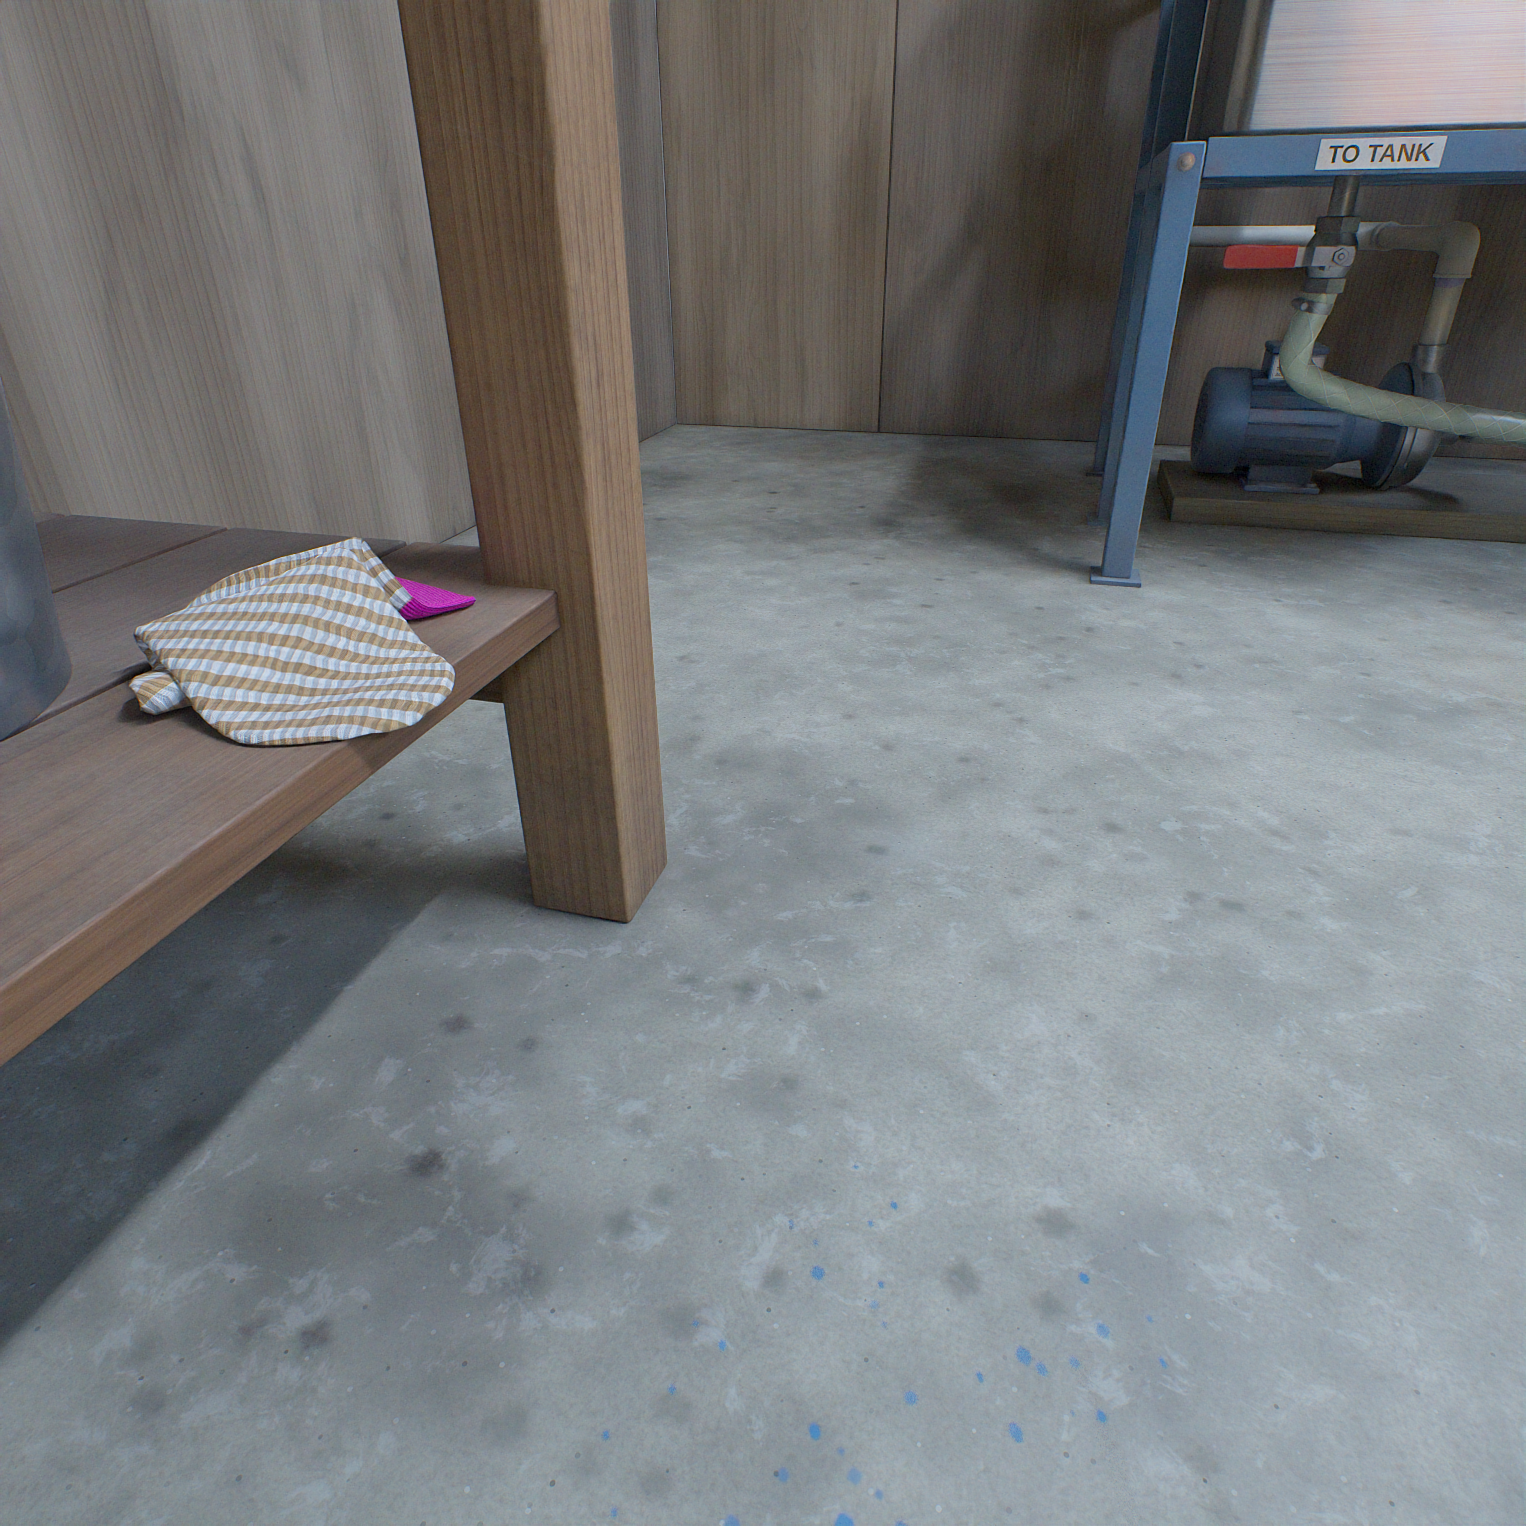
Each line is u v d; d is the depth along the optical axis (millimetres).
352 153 1121
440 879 670
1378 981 573
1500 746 827
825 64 1807
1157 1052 525
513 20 405
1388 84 935
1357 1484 345
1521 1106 491
